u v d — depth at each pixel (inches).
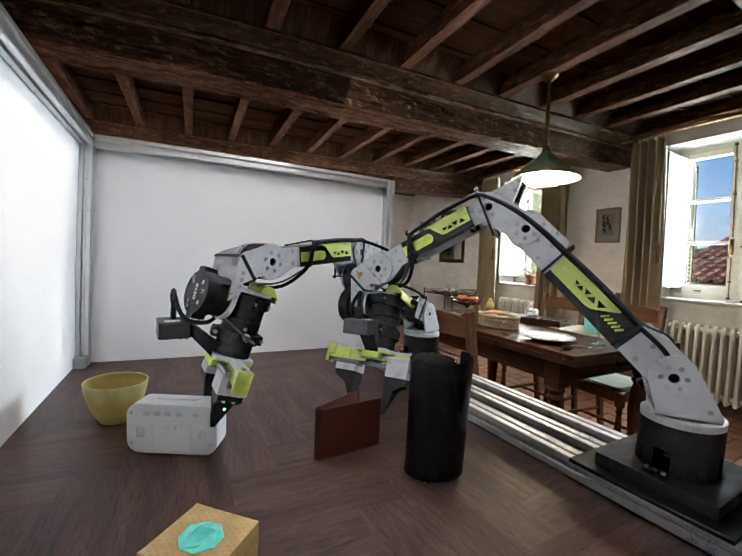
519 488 19.17
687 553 14.53
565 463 20.78
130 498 16.74
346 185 49.09
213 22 72.17
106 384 25.65
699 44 75.26
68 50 65.42
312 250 24.09
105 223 36.98
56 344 29.87
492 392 32.51
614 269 145.72
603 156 131.21
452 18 72.32
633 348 18.27
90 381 24.60
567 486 19.43
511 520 16.62
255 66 77.54
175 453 20.84
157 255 39.35
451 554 14.47
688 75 90.44
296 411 28.00
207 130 146.77
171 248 39.95
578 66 94.85
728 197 120.55
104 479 18.00
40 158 25.19
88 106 123.01
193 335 20.32
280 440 23.34
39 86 22.87
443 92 98.25
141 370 35.53
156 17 68.45
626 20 72.65
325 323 48.77
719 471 16.77
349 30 77.88
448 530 15.86
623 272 132.71
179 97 121.69
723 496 15.28
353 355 25.57
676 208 129.03
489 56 86.41
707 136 117.81
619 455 18.93
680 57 88.96
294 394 31.54
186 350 41.17
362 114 92.88
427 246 23.51
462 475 20.27
